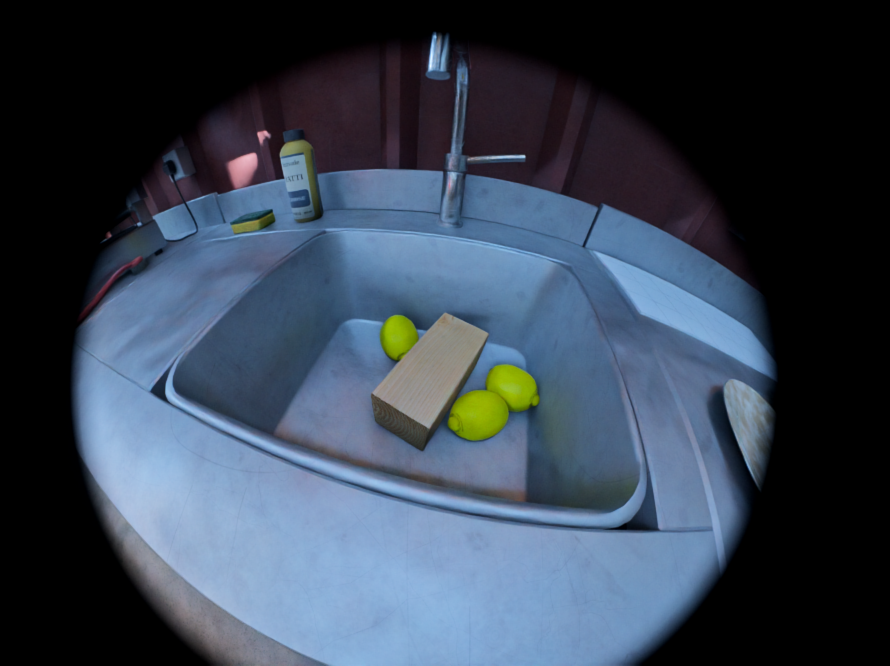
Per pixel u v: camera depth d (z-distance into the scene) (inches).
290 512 4.16
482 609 3.25
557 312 13.12
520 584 3.51
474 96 10.26
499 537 4.10
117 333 7.65
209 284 9.97
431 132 13.09
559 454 9.82
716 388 6.94
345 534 4.03
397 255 14.73
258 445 5.07
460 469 12.97
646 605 2.84
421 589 3.49
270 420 13.05
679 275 13.62
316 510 4.25
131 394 5.43
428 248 13.89
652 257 13.71
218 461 4.59
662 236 12.09
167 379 5.98
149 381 5.84
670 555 3.41
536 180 14.12
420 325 19.41
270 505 4.18
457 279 15.25
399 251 14.46
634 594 3.06
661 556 3.45
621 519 4.17
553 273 12.76
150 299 9.62
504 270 13.84
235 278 10.13
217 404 8.72
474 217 16.55
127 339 7.30
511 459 13.38
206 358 7.83
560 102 8.75
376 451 13.41
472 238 13.43
